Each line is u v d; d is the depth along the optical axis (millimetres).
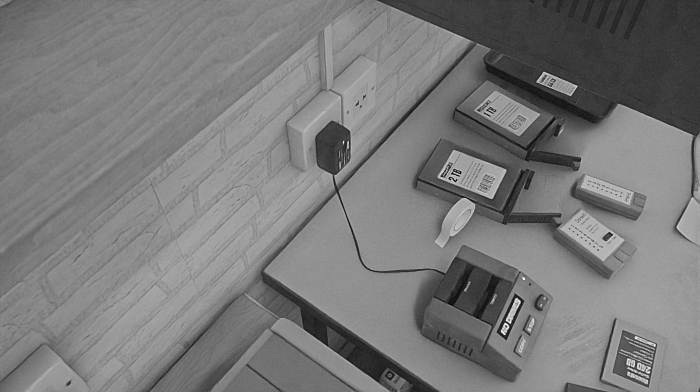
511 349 780
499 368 801
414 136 1091
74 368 674
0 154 219
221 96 248
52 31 262
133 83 241
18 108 233
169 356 839
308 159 832
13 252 198
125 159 220
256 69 259
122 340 725
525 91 1160
